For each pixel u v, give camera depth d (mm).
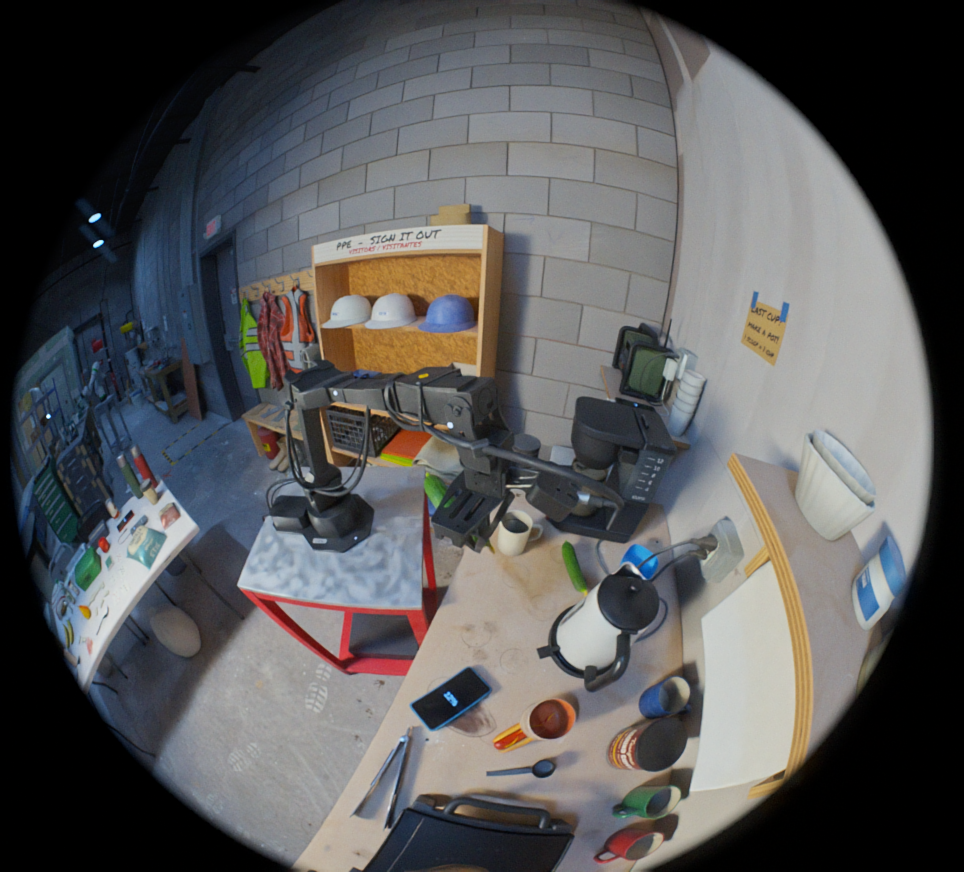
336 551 625
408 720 353
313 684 924
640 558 664
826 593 75
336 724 774
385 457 1654
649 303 1081
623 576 415
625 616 349
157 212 1498
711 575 417
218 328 2338
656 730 226
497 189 1018
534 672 448
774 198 194
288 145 994
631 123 596
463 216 1010
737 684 127
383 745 299
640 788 163
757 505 187
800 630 71
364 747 703
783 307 292
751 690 102
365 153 1014
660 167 691
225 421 2917
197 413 2879
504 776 257
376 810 166
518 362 1462
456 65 573
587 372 1365
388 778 238
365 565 610
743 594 198
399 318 1270
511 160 913
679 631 474
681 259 835
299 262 1512
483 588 621
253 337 1891
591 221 981
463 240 965
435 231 972
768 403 372
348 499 675
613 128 651
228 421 2919
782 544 135
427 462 1547
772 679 86
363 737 748
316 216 1302
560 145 800
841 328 136
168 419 2926
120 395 3593
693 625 443
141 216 1605
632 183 799
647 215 862
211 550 1424
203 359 2370
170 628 681
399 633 1049
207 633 929
